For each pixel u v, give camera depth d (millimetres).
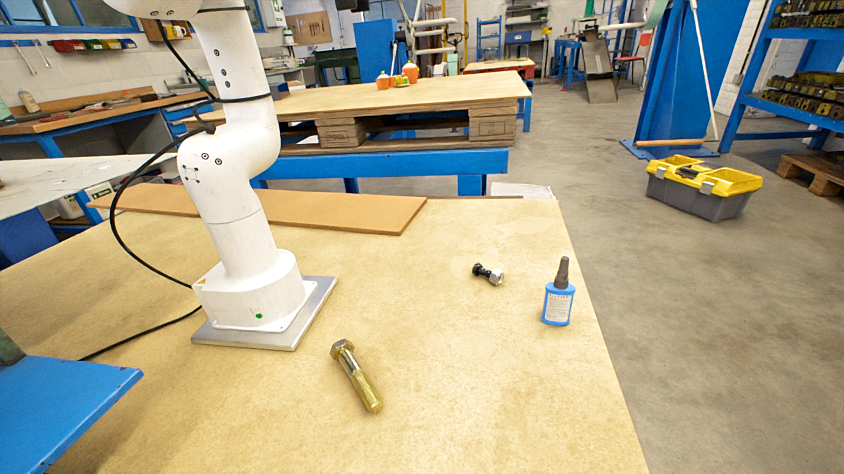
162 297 662
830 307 1369
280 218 902
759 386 1114
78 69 2707
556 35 8448
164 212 1037
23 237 2042
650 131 3048
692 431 1015
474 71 4012
